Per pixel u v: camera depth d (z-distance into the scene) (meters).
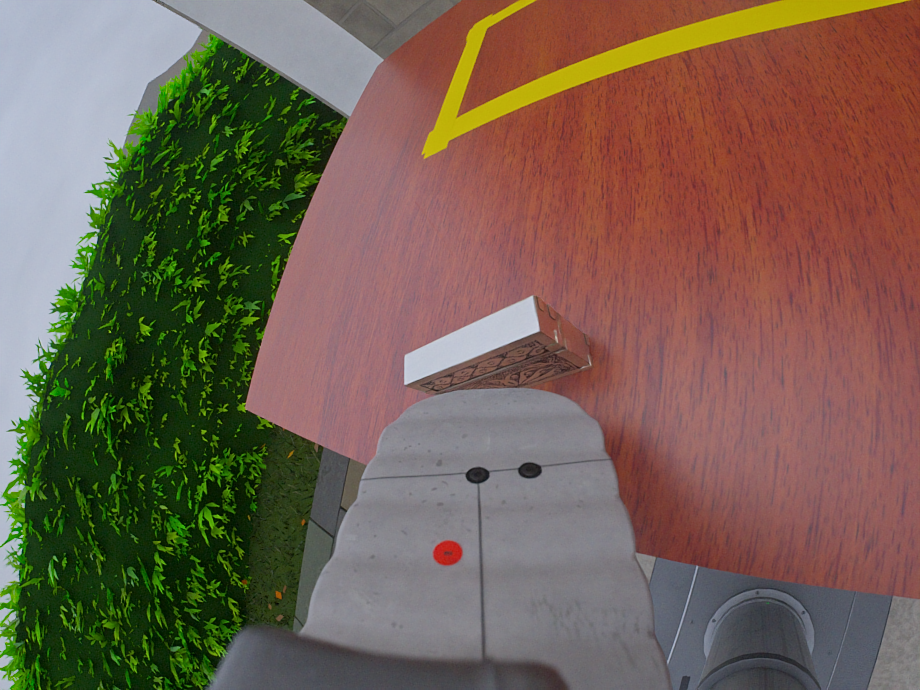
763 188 0.161
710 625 0.481
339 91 1.096
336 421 0.381
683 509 0.155
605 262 0.224
